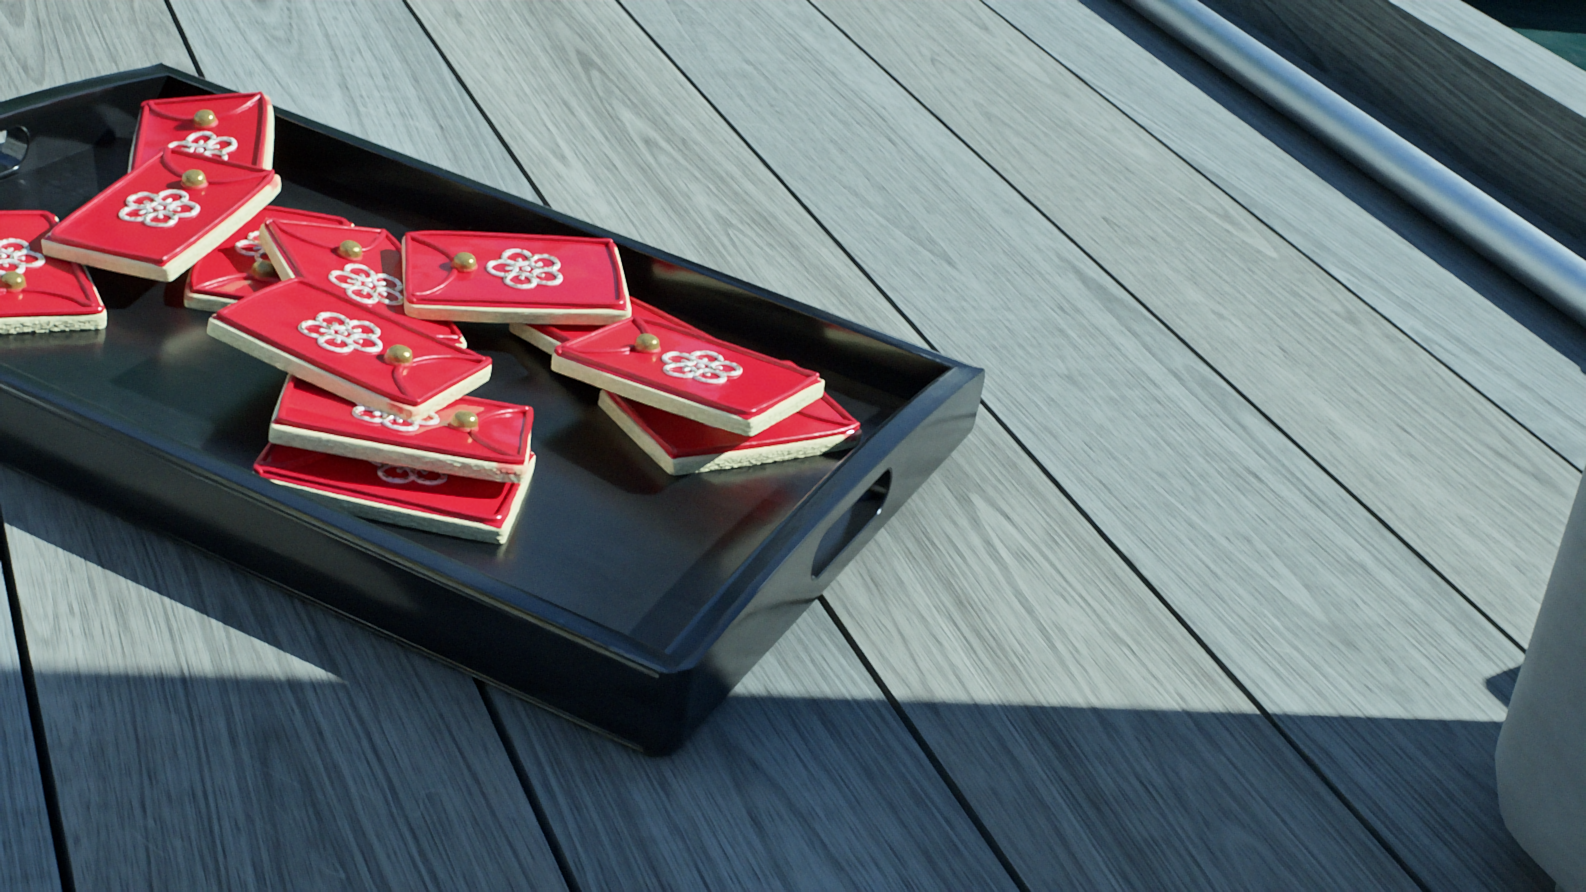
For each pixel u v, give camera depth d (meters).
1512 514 1.018
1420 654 0.892
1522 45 1.476
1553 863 0.736
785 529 0.797
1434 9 1.515
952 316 1.095
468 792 0.706
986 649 0.836
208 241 0.932
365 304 0.926
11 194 0.988
